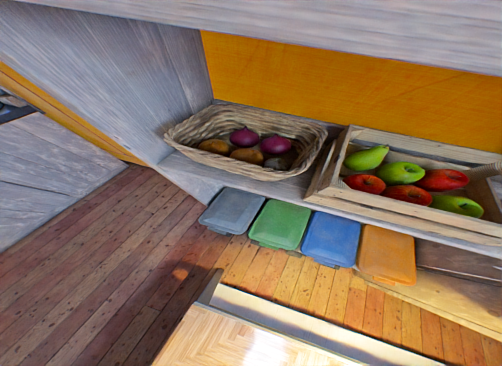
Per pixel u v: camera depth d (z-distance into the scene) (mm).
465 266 657
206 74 363
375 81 322
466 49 63
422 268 837
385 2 58
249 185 363
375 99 357
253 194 993
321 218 921
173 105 330
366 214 320
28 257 1154
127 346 925
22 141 925
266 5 68
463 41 62
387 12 60
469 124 349
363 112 396
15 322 954
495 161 333
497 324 542
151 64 249
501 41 59
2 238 1093
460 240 317
